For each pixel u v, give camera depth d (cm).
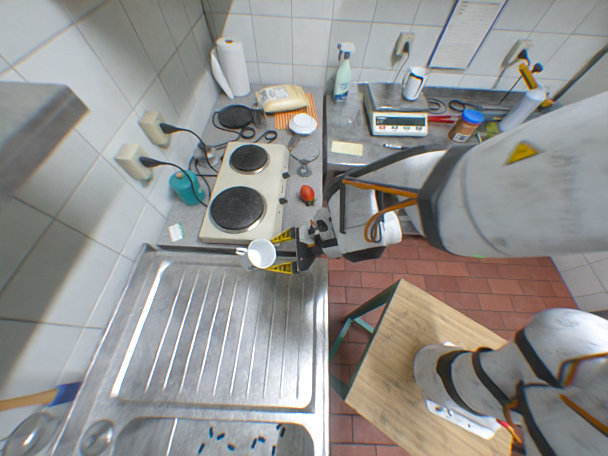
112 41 57.9
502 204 15.5
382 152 107.1
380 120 110.5
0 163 21.1
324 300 69.1
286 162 93.5
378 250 40.0
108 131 58.1
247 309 67.8
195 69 99.9
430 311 66.9
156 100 75.6
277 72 126.8
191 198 81.7
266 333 64.6
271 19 106.5
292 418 54.8
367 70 124.1
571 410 24.5
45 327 45.9
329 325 148.5
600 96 12.7
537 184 13.7
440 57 116.0
